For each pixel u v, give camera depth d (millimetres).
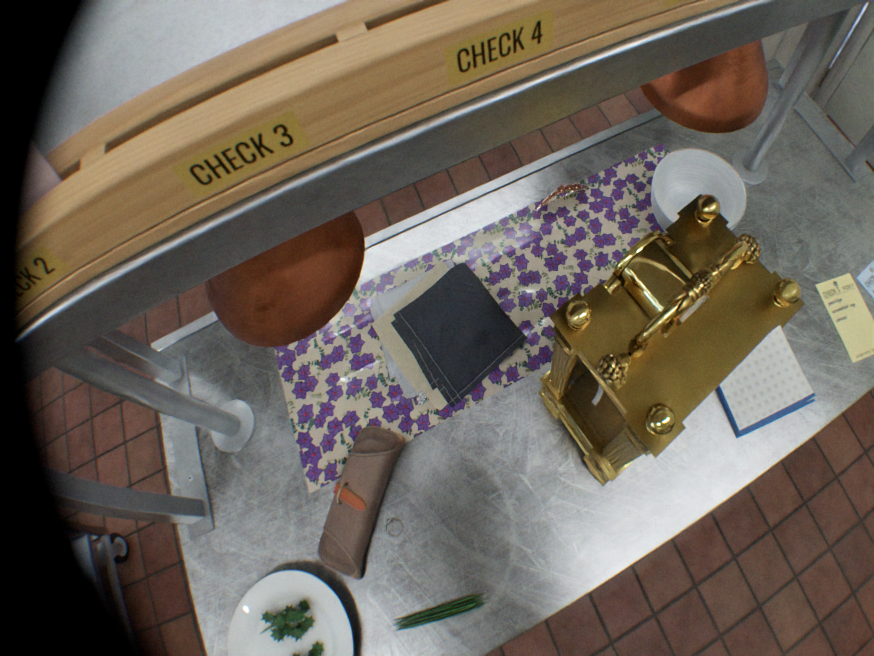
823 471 1439
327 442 614
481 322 663
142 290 183
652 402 359
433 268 691
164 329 1647
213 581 540
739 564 1336
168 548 1339
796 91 629
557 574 552
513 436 619
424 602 539
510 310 689
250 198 183
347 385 645
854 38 1634
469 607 533
